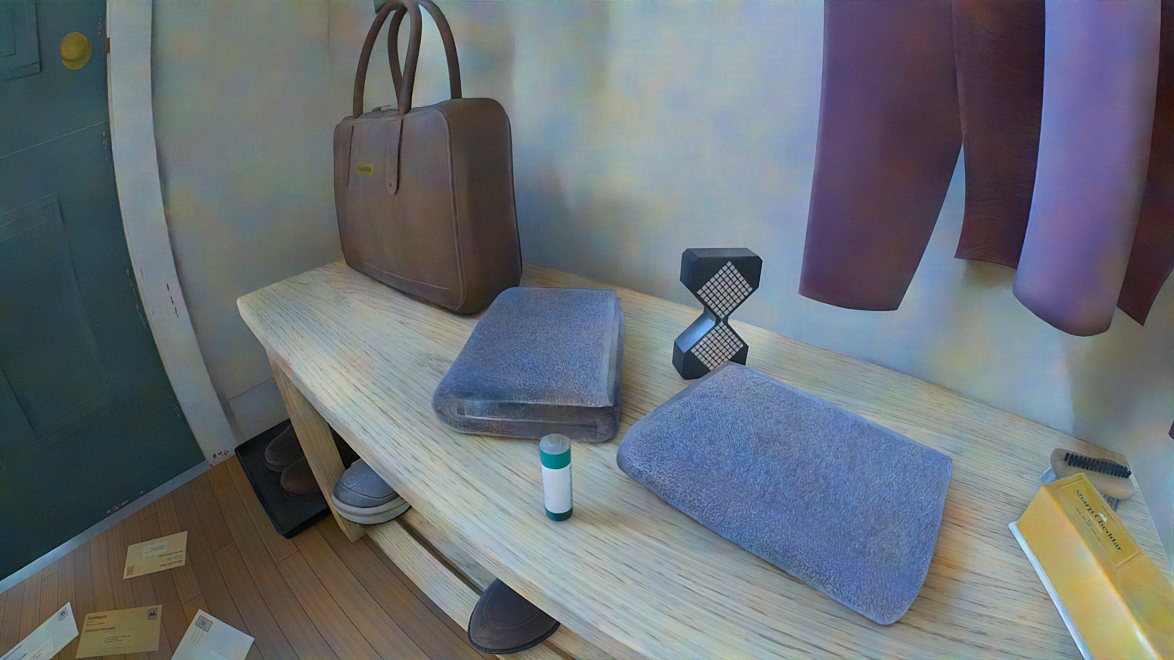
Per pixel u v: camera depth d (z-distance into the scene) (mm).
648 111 439
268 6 602
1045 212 165
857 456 213
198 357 720
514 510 233
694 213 456
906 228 270
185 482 719
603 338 325
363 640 522
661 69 411
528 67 502
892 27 195
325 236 939
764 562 201
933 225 278
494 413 273
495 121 383
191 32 490
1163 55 100
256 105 686
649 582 194
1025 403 301
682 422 242
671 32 387
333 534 695
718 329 334
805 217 388
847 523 174
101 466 533
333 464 626
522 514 230
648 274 518
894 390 334
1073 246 146
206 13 496
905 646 145
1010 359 303
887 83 215
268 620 505
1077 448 238
